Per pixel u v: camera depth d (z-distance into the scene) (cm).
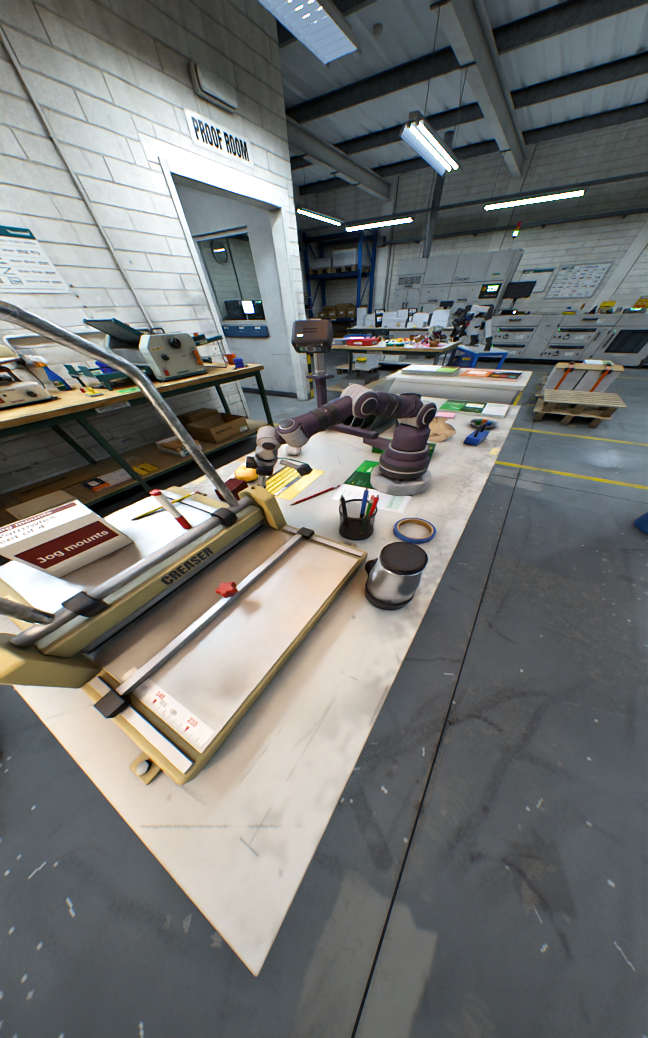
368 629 42.6
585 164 469.9
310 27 152.0
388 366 603.8
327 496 72.8
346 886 64.0
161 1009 53.3
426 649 107.4
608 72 319.9
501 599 124.4
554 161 480.6
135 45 141.5
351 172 488.4
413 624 43.0
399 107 374.3
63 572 47.4
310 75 317.7
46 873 66.7
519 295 534.0
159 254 188.5
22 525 42.9
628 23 270.1
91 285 168.9
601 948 57.0
